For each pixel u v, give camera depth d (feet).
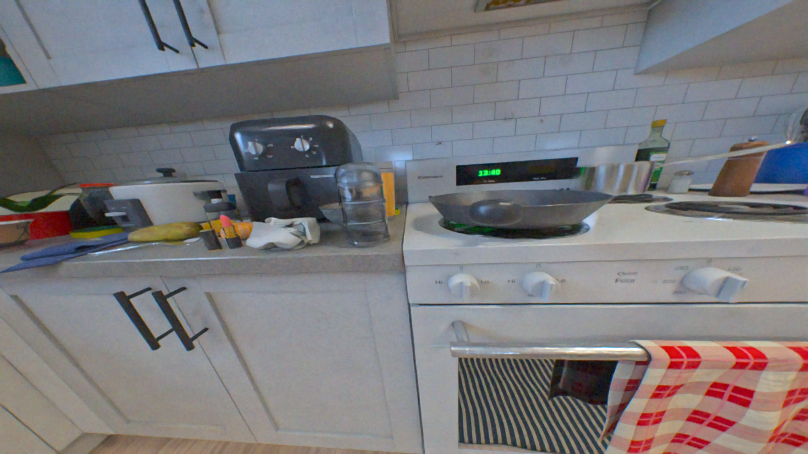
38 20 1.577
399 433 1.636
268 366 1.509
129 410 1.877
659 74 2.195
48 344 1.576
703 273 0.836
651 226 1.019
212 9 1.470
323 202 1.557
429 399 1.274
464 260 0.919
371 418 1.637
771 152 2.108
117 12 1.520
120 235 1.657
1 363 1.670
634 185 1.693
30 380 1.777
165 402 1.784
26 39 1.606
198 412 1.800
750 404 0.788
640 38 2.106
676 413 0.901
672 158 2.459
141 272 1.076
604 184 1.768
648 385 0.824
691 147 2.405
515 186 2.435
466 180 2.448
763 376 0.759
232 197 2.780
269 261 0.990
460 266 0.944
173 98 2.064
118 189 1.726
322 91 2.125
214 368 1.533
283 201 1.339
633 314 0.950
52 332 1.562
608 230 1.001
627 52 2.152
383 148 2.668
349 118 2.574
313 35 1.458
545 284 0.849
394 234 1.218
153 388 1.723
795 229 0.855
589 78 2.252
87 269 1.098
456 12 1.944
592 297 0.950
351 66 1.699
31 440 1.771
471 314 1.021
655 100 2.276
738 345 0.782
